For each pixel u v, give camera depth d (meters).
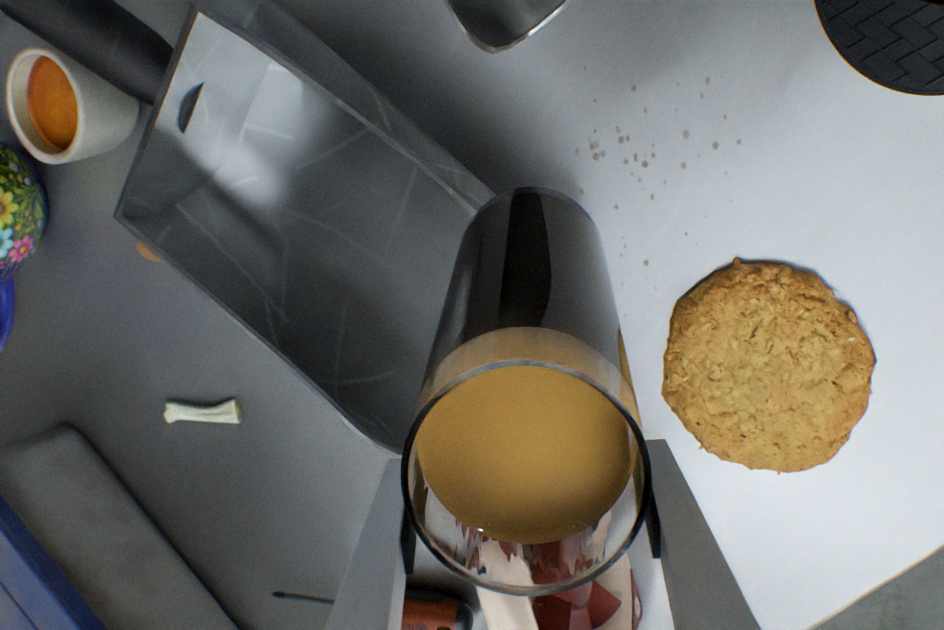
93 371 0.661
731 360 0.455
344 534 0.605
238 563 0.652
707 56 0.433
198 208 0.545
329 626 0.211
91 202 0.618
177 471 0.653
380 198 0.525
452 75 0.488
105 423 0.670
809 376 0.442
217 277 0.520
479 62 0.480
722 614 0.201
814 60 0.415
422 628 0.564
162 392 0.638
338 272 0.545
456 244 0.513
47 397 0.689
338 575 0.616
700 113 0.441
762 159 0.435
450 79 0.489
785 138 0.428
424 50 0.491
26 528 0.577
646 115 0.452
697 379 0.464
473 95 0.486
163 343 0.625
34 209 0.606
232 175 0.558
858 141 0.416
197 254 0.524
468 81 0.485
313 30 0.515
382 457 0.575
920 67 0.310
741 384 0.455
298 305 0.534
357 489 0.590
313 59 0.449
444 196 0.508
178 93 0.475
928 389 0.432
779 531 0.481
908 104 0.404
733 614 0.200
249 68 0.516
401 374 0.530
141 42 0.483
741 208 0.445
